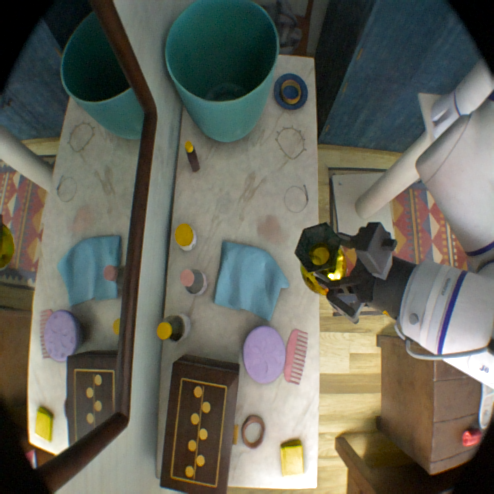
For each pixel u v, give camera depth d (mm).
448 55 931
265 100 672
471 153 280
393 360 1259
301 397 691
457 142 286
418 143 945
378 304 360
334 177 1599
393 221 1572
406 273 330
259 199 783
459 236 327
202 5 634
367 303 383
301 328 722
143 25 514
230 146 811
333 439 1362
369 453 1349
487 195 276
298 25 1203
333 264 442
